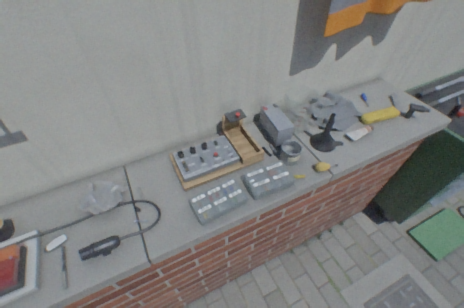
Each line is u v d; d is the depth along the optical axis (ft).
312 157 2.949
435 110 3.507
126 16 1.884
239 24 2.341
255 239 3.467
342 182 3.434
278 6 2.392
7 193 2.487
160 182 2.733
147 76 2.291
